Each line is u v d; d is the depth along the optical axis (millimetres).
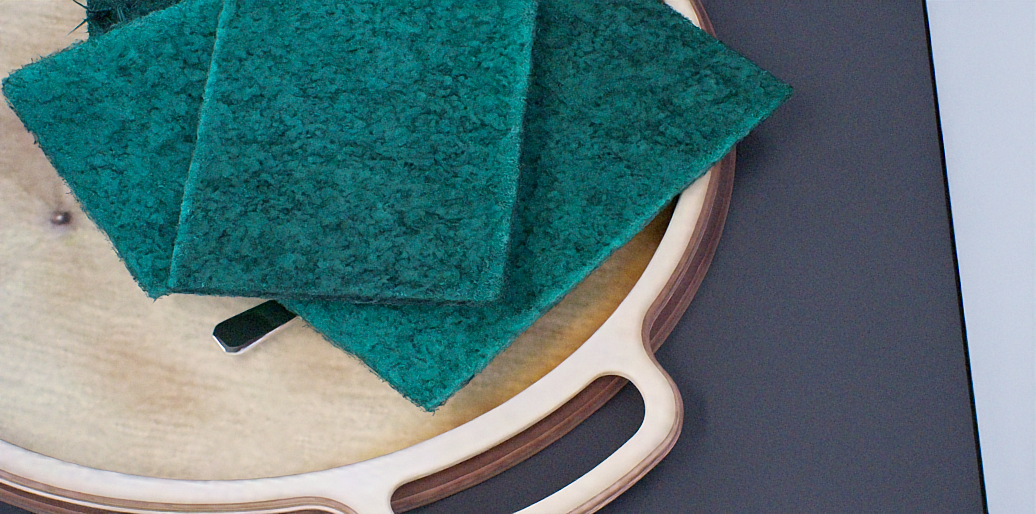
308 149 709
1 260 725
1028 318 628
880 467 691
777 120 755
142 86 732
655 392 686
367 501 668
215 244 690
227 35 735
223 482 672
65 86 728
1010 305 651
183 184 714
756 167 746
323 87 722
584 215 708
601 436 697
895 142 750
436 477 681
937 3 758
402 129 711
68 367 706
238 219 694
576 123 723
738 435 697
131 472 688
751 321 717
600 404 700
